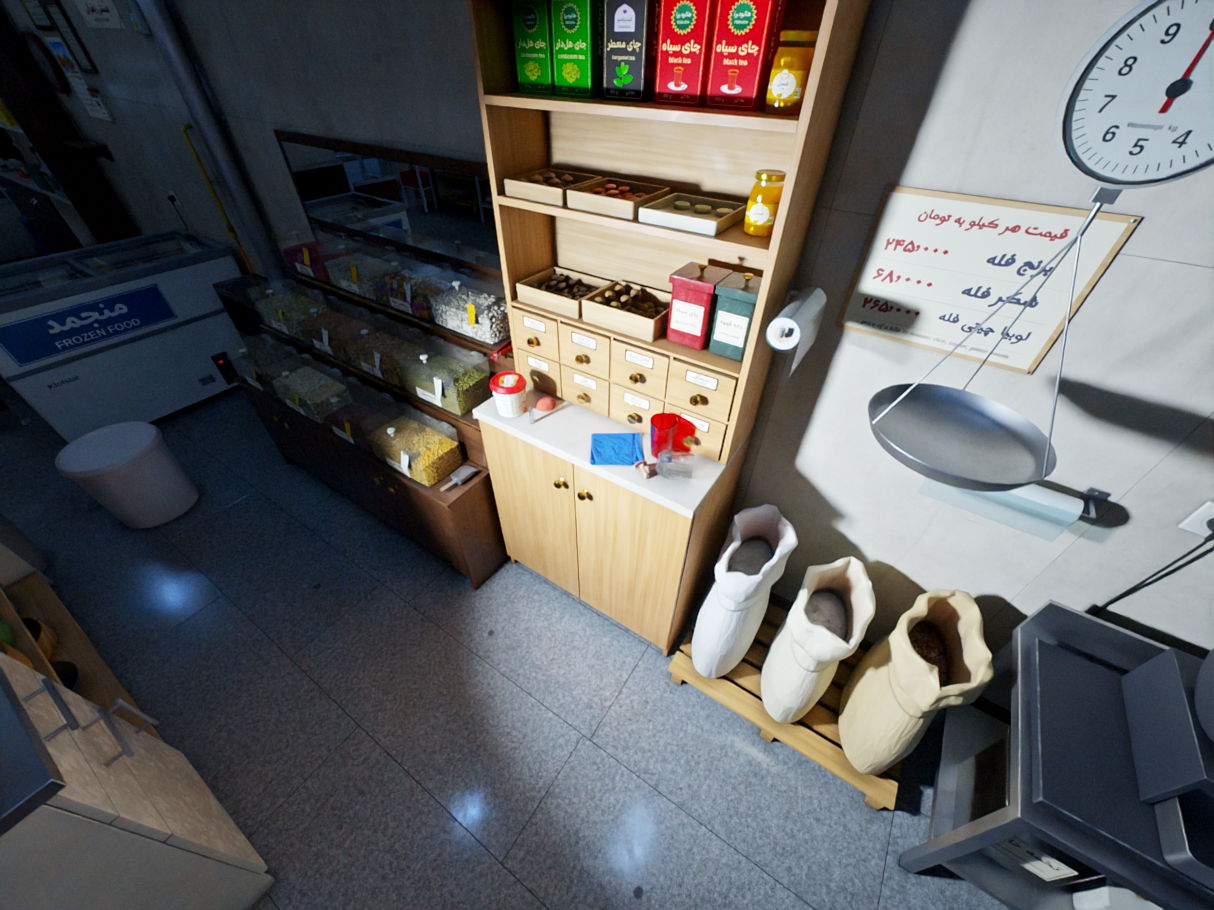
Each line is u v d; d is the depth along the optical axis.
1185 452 0.979
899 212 1.015
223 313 2.909
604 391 1.476
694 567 1.598
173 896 1.065
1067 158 0.583
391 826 1.435
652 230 1.099
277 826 1.431
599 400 1.512
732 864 1.381
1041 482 1.159
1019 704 1.135
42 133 3.142
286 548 2.211
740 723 1.669
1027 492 1.100
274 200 2.379
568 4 1.023
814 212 1.108
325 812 1.459
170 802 1.123
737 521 1.523
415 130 1.631
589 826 1.443
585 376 1.486
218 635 1.885
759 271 1.239
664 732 1.643
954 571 1.424
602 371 1.433
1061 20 0.767
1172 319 0.884
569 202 1.201
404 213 1.867
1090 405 1.023
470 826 1.438
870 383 1.254
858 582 1.453
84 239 3.908
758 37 0.881
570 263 1.562
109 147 3.143
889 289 1.105
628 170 1.283
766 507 1.555
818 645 1.313
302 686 1.741
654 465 1.371
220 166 2.291
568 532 1.686
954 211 0.965
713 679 1.709
